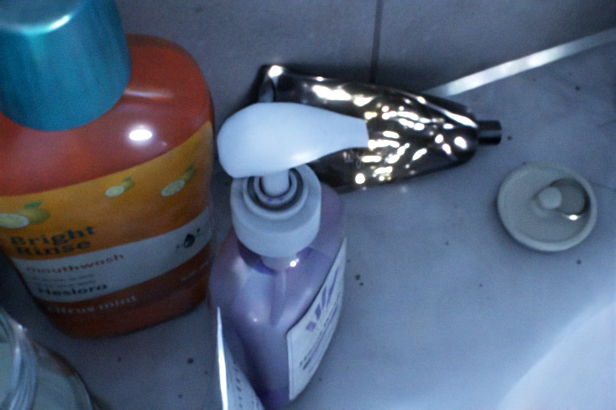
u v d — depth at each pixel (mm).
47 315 485
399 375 504
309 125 351
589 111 567
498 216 540
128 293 471
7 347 423
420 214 541
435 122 523
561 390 535
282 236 382
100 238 420
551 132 561
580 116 566
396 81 549
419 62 542
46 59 328
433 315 517
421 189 547
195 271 481
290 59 500
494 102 569
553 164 540
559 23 560
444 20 519
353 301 520
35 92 338
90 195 389
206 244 472
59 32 321
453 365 506
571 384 539
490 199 544
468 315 517
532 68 579
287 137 348
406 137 529
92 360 507
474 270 527
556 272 527
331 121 354
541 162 541
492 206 542
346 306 519
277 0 460
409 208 542
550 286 523
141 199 404
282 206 381
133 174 387
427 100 523
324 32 492
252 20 465
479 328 514
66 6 320
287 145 347
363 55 519
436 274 526
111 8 339
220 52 476
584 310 521
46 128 355
